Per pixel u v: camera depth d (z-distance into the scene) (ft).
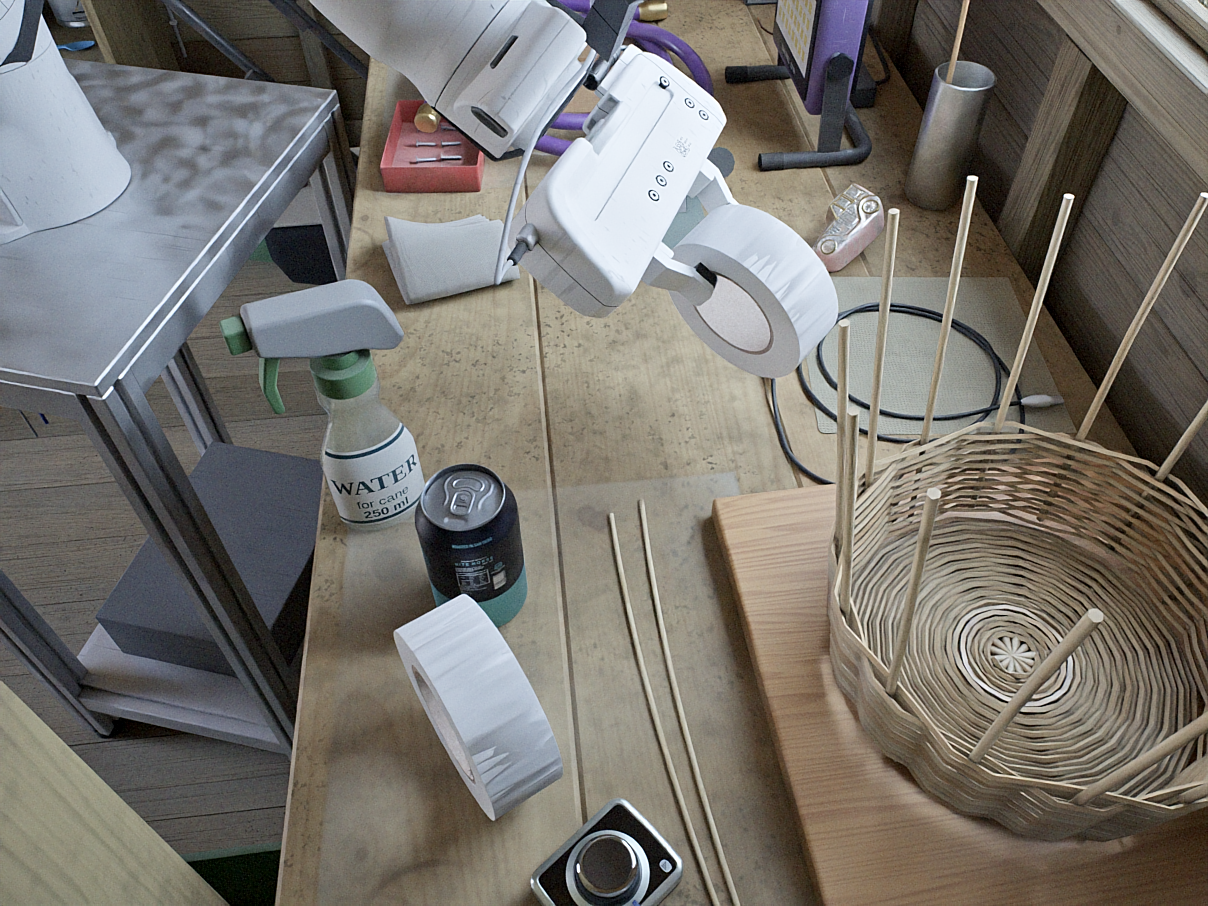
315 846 1.660
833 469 2.217
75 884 1.166
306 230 6.018
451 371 2.433
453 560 1.723
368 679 1.868
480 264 2.592
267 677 3.740
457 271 2.580
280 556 4.476
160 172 3.158
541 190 1.692
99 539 5.550
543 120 1.690
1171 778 1.651
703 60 3.498
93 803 1.227
